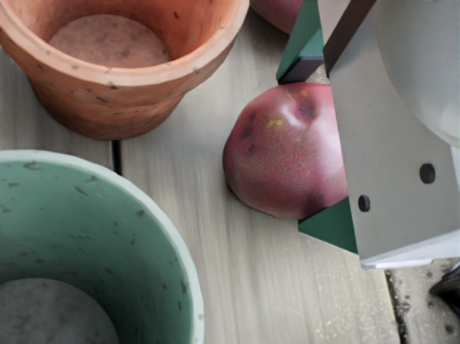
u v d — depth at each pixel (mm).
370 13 256
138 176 397
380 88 252
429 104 137
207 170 407
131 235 299
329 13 286
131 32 424
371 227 263
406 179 239
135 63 417
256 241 397
